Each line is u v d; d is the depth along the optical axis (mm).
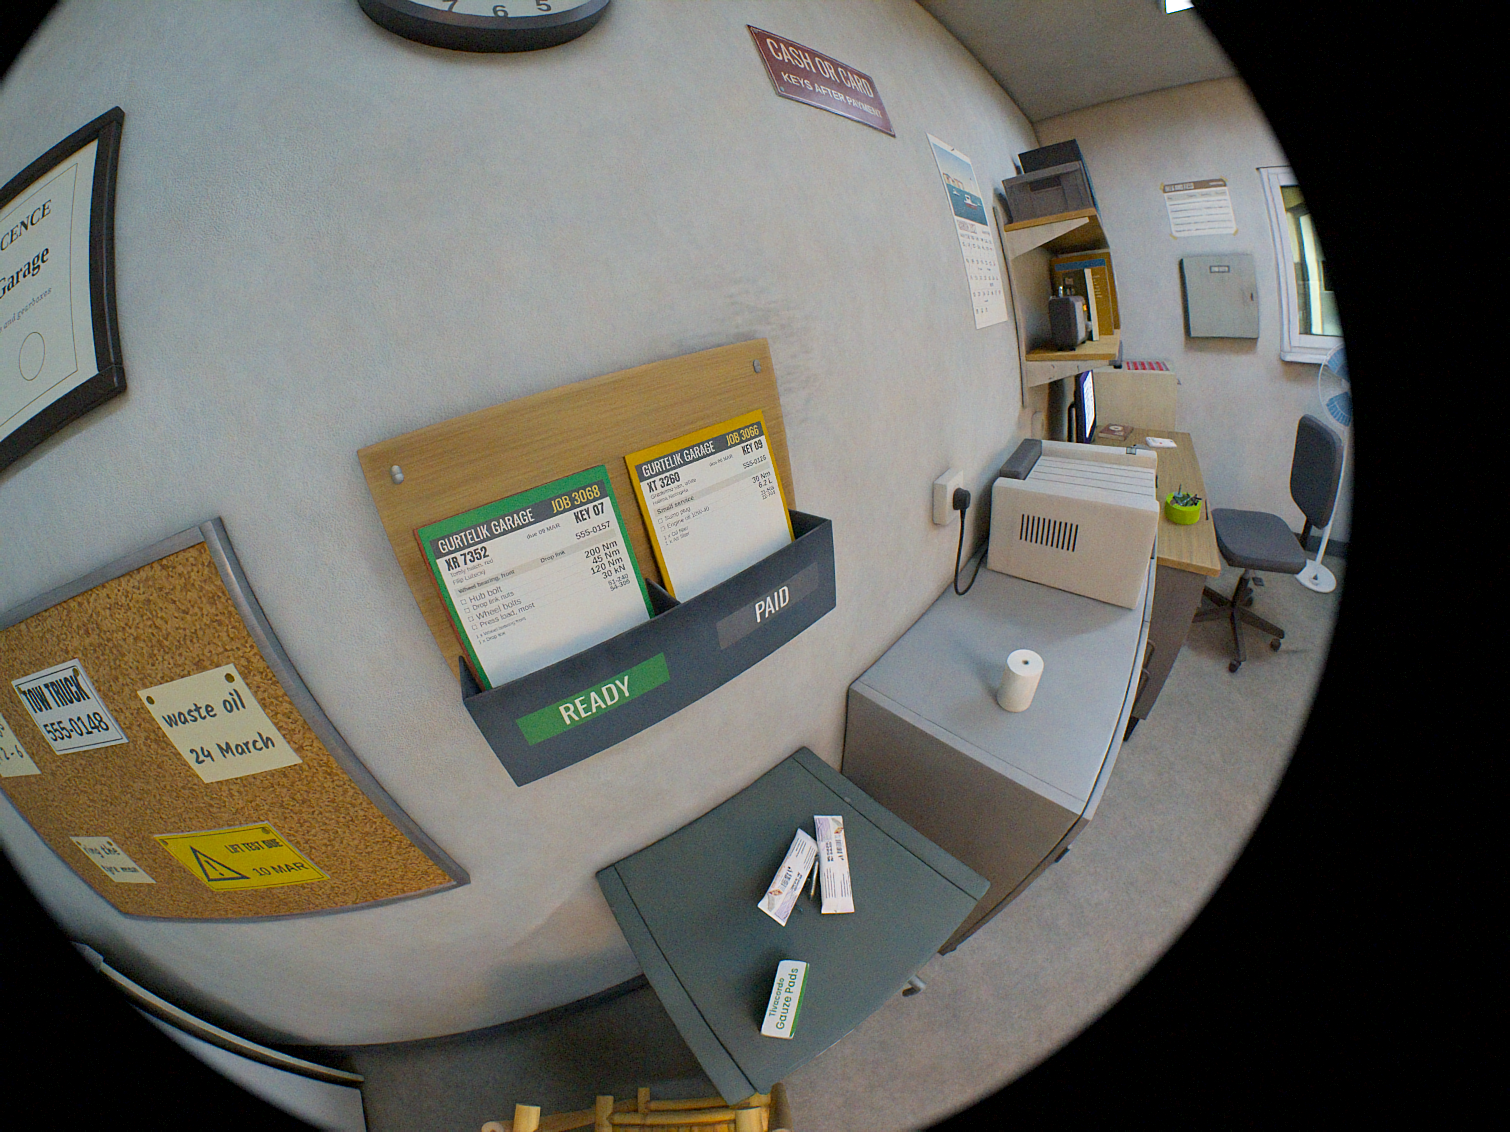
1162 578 501
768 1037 150
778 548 409
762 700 496
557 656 317
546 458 328
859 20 483
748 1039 154
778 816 447
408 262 279
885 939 218
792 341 442
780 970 204
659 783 444
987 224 714
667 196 361
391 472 279
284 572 263
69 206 114
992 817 316
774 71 397
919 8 624
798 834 389
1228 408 693
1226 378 676
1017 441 866
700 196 375
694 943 292
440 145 271
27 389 122
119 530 189
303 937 247
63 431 153
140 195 159
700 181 373
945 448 635
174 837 176
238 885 205
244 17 151
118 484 188
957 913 204
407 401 294
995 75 899
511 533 310
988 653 507
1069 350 724
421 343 293
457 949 349
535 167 307
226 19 141
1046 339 1020
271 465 253
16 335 105
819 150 442
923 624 646
